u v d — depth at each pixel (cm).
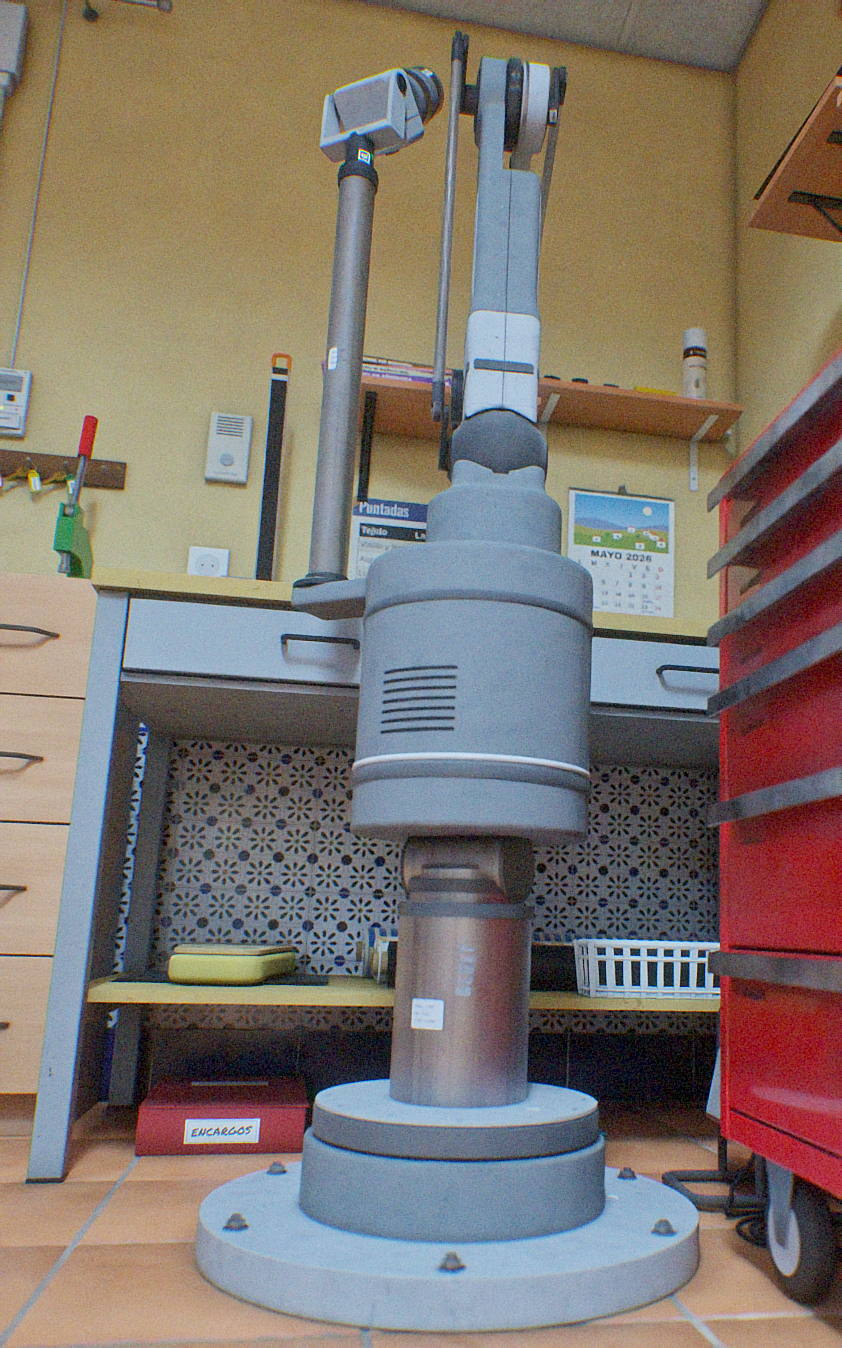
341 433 148.4
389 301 257.1
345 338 151.2
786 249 245.9
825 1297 109.5
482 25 277.4
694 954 175.8
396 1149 111.2
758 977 103.1
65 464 232.4
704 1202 141.1
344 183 156.7
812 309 229.5
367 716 128.4
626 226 274.7
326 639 164.0
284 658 165.8
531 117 157.0
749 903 115.1
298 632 167.0
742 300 271.7
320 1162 115.5
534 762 122.7
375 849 230.7
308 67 264.7
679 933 241.0
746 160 276.3
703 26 275.1
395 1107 118.5
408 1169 109.6
